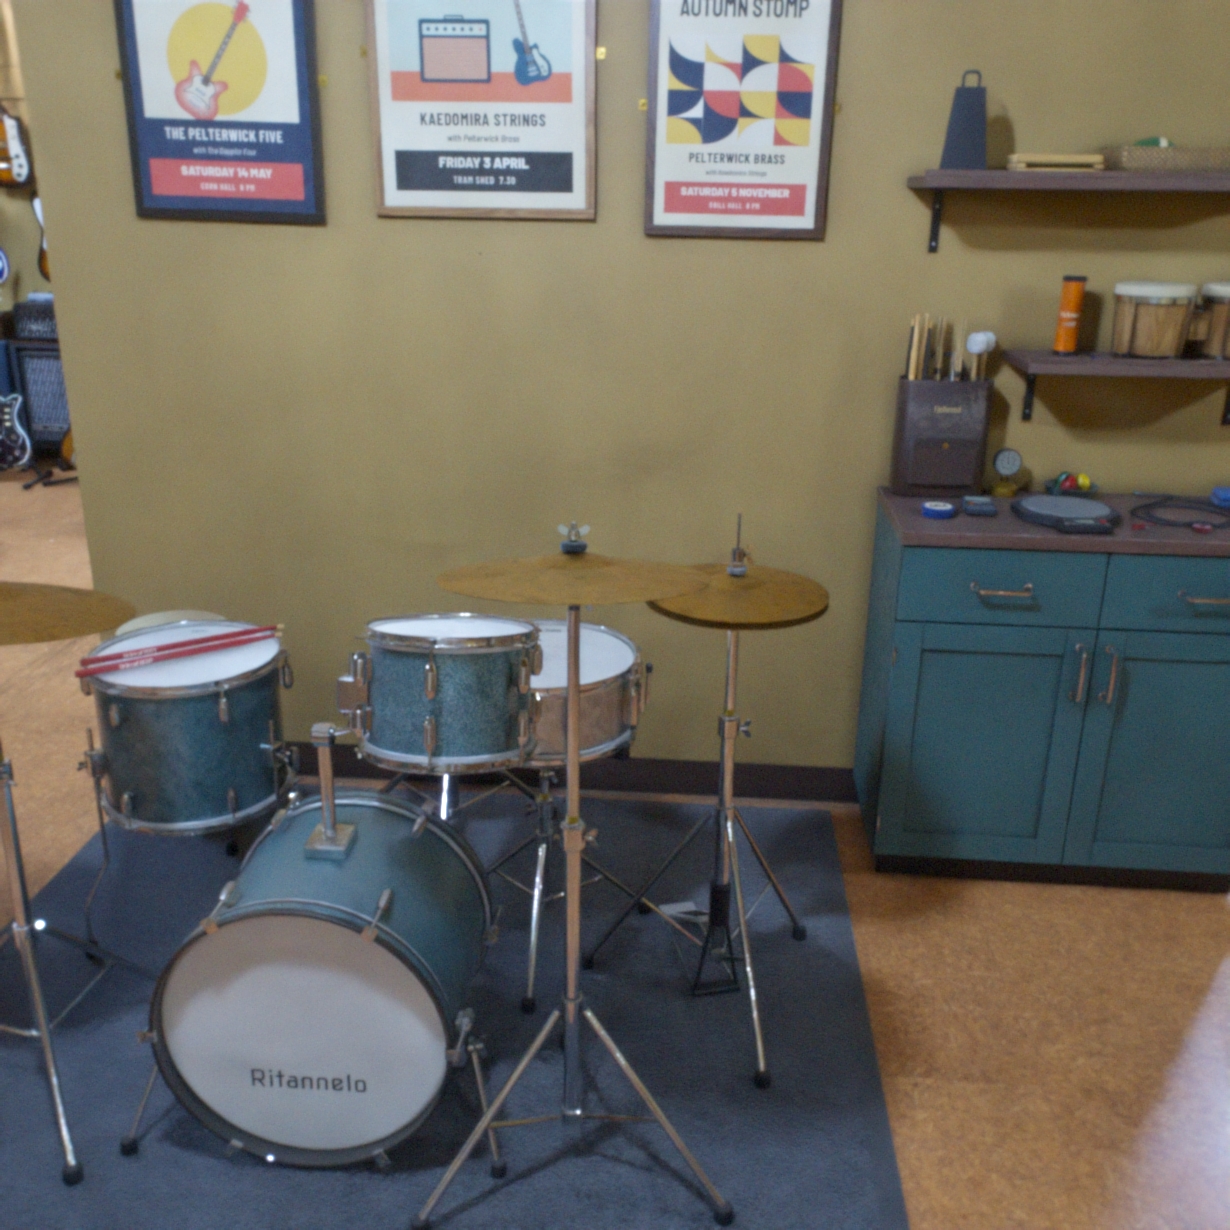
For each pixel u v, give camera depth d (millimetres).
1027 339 2766
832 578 2985
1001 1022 2348
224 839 2933
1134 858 2727
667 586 1570
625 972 2462
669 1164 1983
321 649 3146
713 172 2680
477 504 2987
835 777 3158
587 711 2229
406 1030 1887
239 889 1944
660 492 2944
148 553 3092
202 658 2426
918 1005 2391
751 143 2655
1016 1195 1947
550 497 2968
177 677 2331
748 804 3159
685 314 2801
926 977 2477
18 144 6236
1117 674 2586
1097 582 2523
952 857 2759
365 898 1887
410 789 3191
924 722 2663
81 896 2693
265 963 1864
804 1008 2365
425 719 1763
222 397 2944
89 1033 2264
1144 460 2837
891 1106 2127
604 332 2827
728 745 2218
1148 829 2709
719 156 2668
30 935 2041
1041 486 2874
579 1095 2128
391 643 1779
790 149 2654
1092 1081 2199
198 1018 1907
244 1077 1939
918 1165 2000
